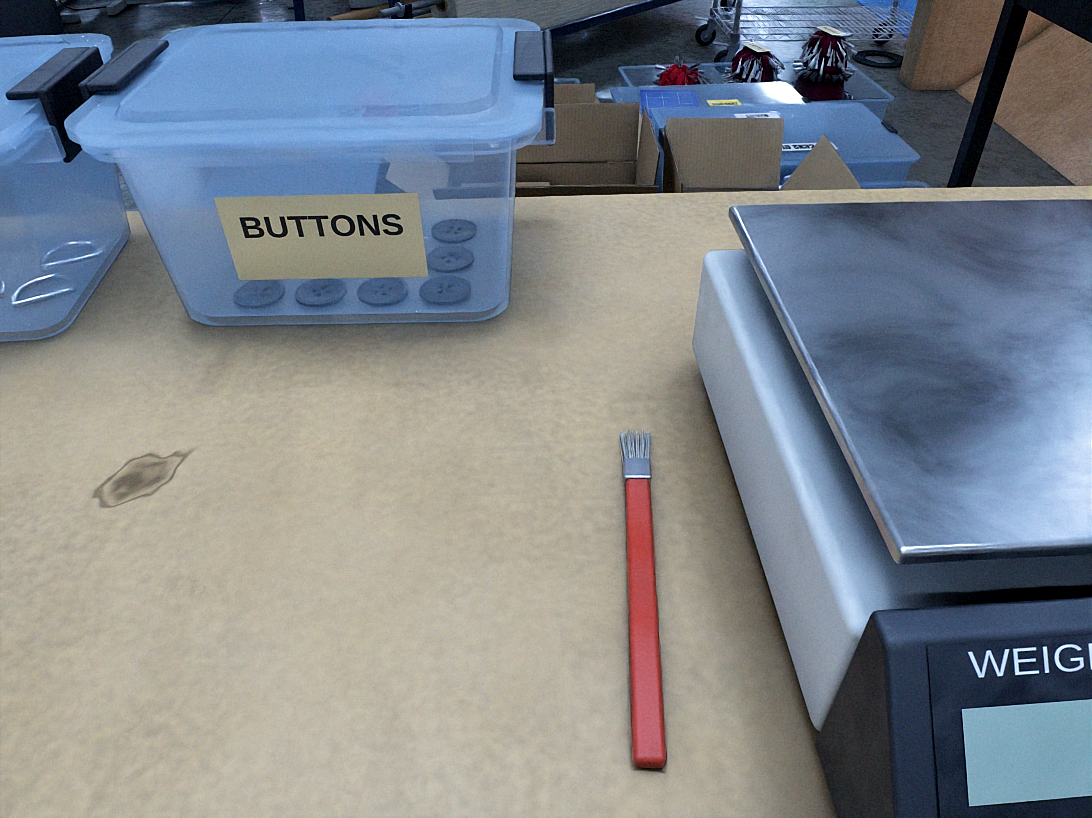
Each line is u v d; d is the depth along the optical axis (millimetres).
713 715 257
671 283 457
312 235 386
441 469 344
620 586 297
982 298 282
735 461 314
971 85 3292
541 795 238
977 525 201
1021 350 258
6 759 246
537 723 256
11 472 344
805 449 255
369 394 383
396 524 321
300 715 258
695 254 482
